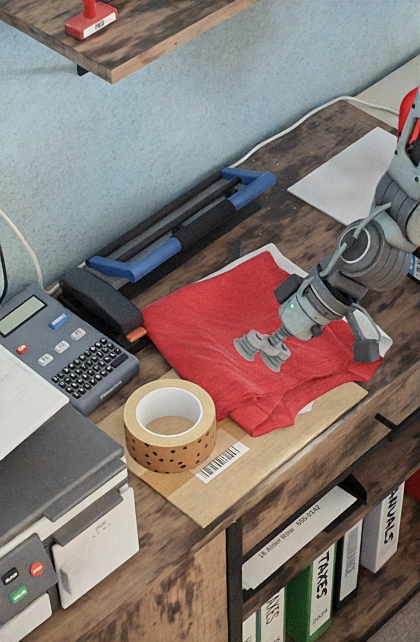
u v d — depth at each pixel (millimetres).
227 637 1965
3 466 1554
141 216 2144
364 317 1953
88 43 1640
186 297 1970
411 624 2493
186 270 2048
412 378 1985
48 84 1859
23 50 1795
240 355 1900
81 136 1957
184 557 1708
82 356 1881
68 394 1842
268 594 2013
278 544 2052
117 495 1589
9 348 1888
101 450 1568
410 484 2530
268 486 1776
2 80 1794
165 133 2088
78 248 2073
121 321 1895
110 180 2050
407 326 1962
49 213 1988
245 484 1769
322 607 2291
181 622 1839
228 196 2107
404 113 1895
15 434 1518
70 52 1642
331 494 2114
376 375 1899
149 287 2025
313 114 2301
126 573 1684
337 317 1686
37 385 1556
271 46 2170
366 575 2429
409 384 1987
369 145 2236
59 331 1912
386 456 2185
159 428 1836
